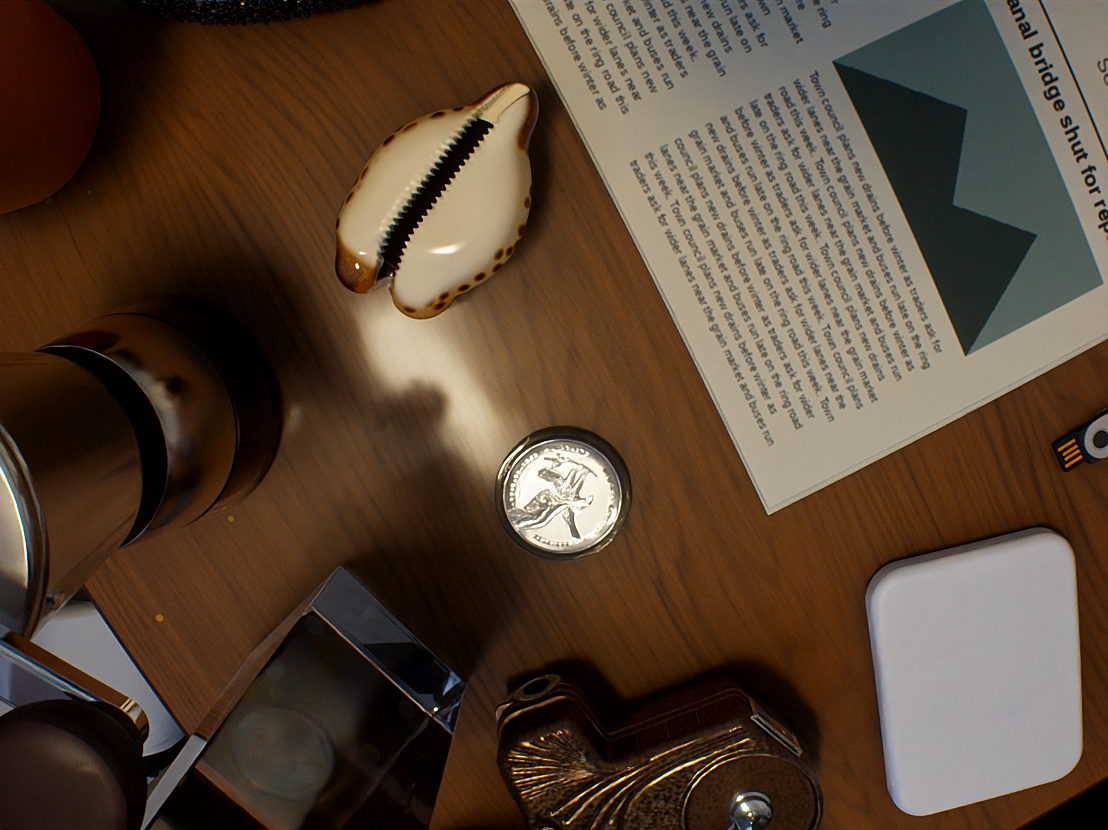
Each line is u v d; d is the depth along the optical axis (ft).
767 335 1.008
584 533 1.052
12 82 0.719
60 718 0.442
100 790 0.442
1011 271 0.986
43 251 1.018
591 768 0.980
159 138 0.990
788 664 1.094
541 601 1.085
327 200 1.001
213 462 0.901
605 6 0.944
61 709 0.447
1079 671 1.051
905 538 1.060
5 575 0.552
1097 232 0.974
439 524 1.070
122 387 0.779
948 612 1.036
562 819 0.995
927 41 0.940
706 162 0.974
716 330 1.009
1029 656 1.046
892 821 1.136
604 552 1.071
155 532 0.870
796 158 0.970
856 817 1.135
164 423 0.813
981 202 0.973
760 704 1.040
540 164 0.988
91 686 0.519
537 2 0.945
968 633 1.041
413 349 1.031
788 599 1.078
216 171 0.996
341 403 1.045
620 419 1.040
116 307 1.029
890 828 1.138
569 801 0.991
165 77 0.976
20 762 0.440
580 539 1.053
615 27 0.948
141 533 0.830
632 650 1.094
